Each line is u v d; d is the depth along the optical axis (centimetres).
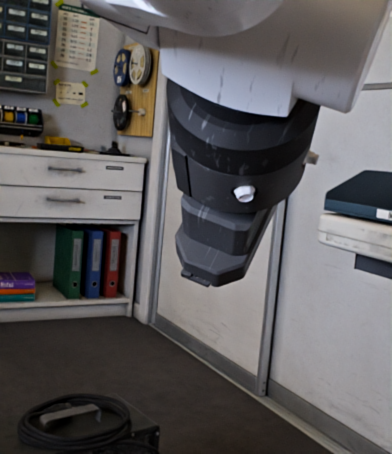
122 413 114.7
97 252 282.5
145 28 28.0
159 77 274.9
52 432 108.6
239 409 198.7
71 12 302.0
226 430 182.9
